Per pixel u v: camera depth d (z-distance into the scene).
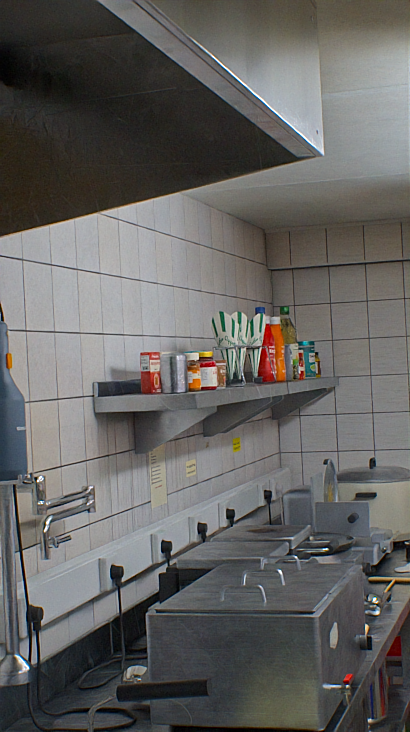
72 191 1.974
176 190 1.923
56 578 2.654
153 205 3.601
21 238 2.673
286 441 5.104
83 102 1.967
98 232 3.138
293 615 2.262
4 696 2.425
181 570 3.005
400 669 3.929
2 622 2.427
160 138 1.930
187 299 3.893
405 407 4.960
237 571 2.741
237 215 4.530
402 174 3.715
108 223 3.214
